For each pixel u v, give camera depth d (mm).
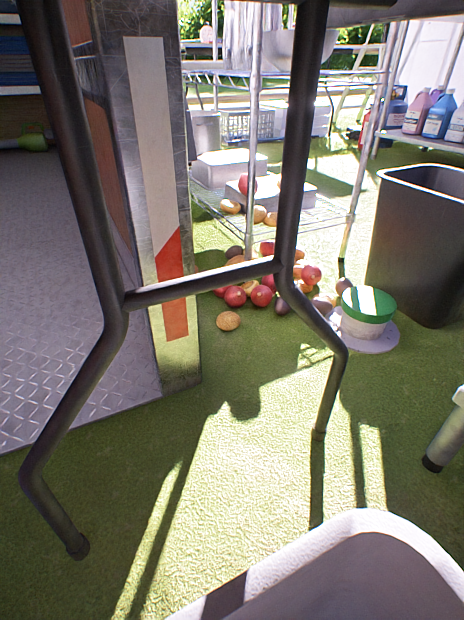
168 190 526
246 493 615
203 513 588
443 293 897
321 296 1064
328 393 612
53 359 884
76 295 1127
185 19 12572
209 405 774
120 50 407
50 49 196
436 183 1051
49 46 195
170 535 561
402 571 238
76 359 884
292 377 840
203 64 1362
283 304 1010
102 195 259
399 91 3070
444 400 778
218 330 990
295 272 1179
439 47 2685
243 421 739
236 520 578
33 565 529
